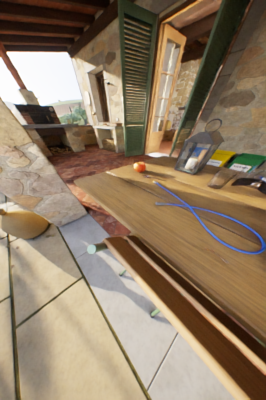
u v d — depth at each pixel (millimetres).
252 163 1553
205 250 250
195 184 506
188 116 1647
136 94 2085
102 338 527
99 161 2829
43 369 462
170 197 422
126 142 2761
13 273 755
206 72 1289
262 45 1175
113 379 443
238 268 219
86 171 2273
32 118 2644
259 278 205
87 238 976
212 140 437
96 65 2665
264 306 174
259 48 1195
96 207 1324
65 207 946
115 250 187
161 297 140
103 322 569
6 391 425
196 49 4173
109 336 532
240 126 1636
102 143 3934
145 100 2238
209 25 2949
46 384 436
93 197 434
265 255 240
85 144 4665
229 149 1887
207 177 567
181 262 229
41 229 983
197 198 415
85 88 3393
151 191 458
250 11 1112
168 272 238
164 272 231
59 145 3833
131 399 411
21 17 1708
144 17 1467
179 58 2043
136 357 484
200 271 215
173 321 121
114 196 430
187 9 1404
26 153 549
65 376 449
